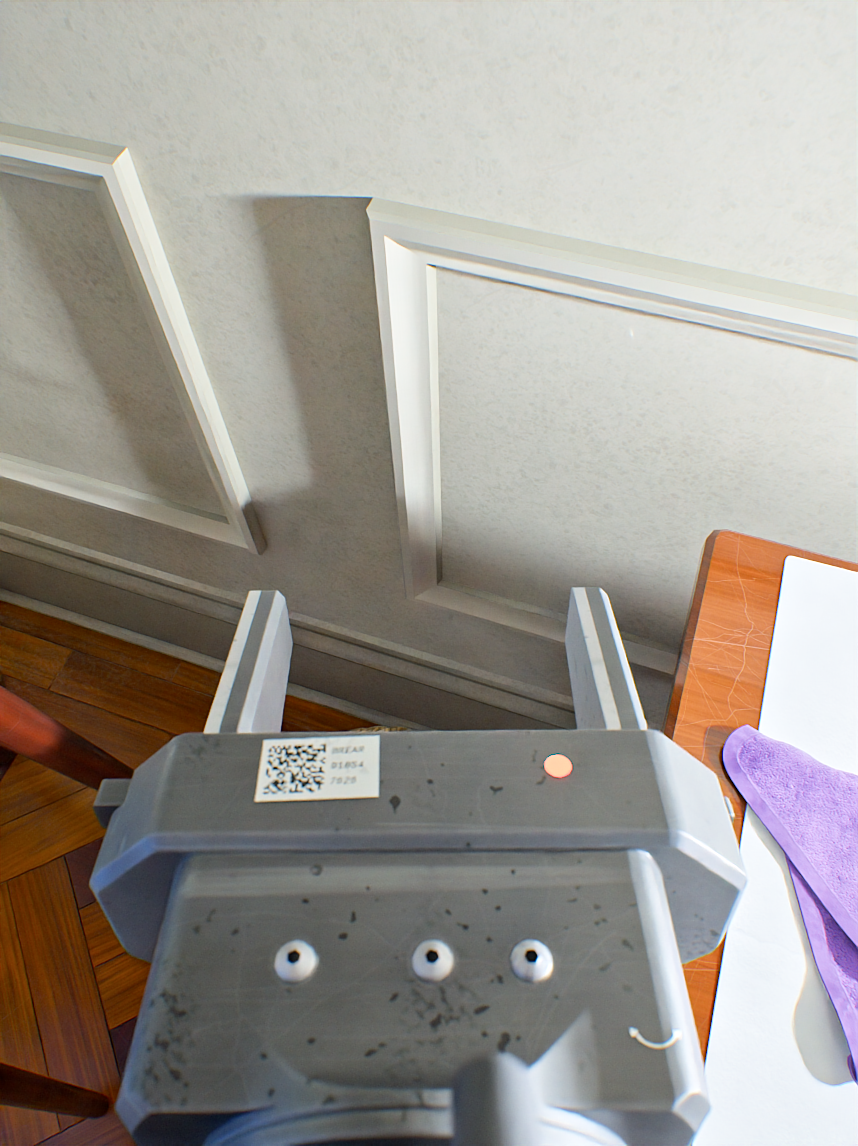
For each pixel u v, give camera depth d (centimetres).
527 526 72.2
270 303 59.8
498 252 47.7
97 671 125.5
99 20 45.6
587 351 53.6
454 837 14.2
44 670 125.7
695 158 41.1
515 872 13.9
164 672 125.2
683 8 35.9
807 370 49.2
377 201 49.1
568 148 42.8
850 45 35.0
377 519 79.6
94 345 71.4
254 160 50.0
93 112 51.0
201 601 108.4
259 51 44.0
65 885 109.9
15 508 107.3
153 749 119.1
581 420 59.1
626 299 48.5
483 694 101.7
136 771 16.6
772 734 47.8
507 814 14.5
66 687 124.3
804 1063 39.6
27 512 107.1
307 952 12.8
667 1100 11.3
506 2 38.0
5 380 81.3
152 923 15.9
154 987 12.7
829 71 36.0
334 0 40.5
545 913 13.4
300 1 41.1
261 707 18.8
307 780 15.0
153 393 74.5
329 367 63.5
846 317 43.8
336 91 44.5
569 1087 11.4
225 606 107.6
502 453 65.1
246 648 19.7
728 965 41.8
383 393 63.9
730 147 40.1
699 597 52.8
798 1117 38.5
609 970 12.7
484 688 101.3
